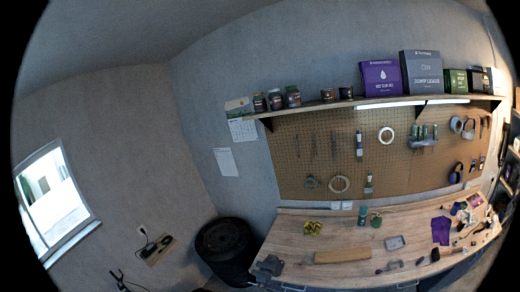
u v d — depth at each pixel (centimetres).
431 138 66.7
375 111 80.3
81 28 21.5
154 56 104.0
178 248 120.9
